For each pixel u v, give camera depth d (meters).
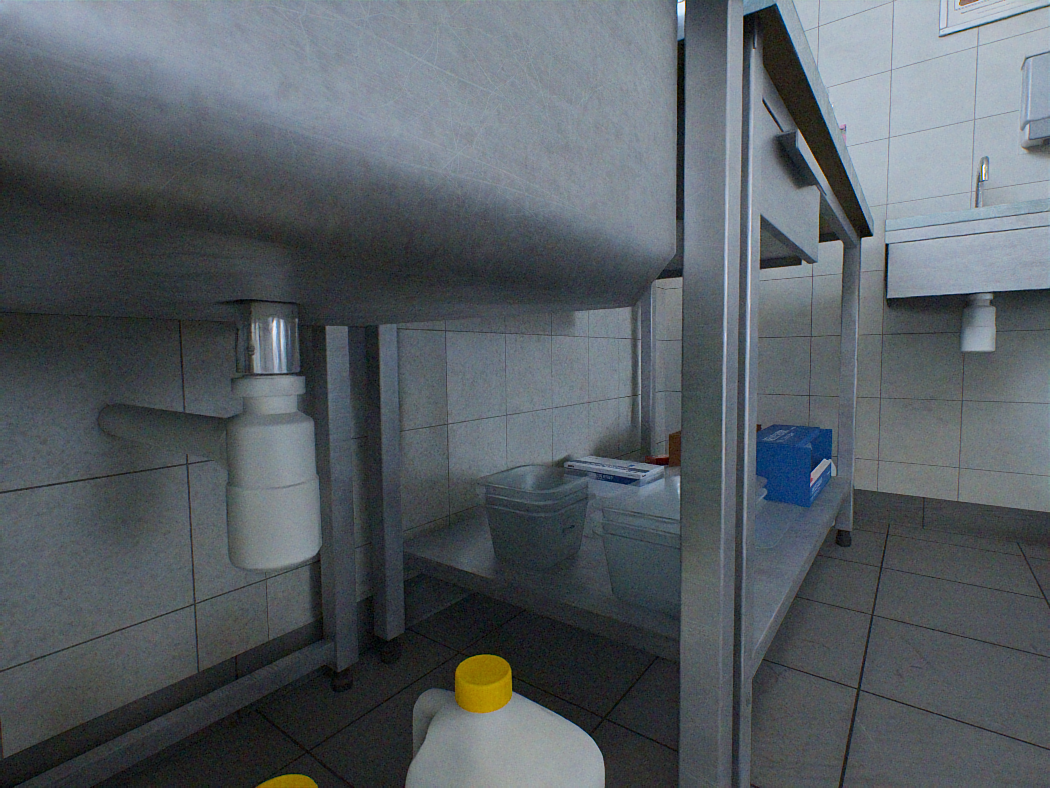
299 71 0.170
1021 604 1.126
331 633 0.846
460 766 0.395
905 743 0.730
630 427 1.846
